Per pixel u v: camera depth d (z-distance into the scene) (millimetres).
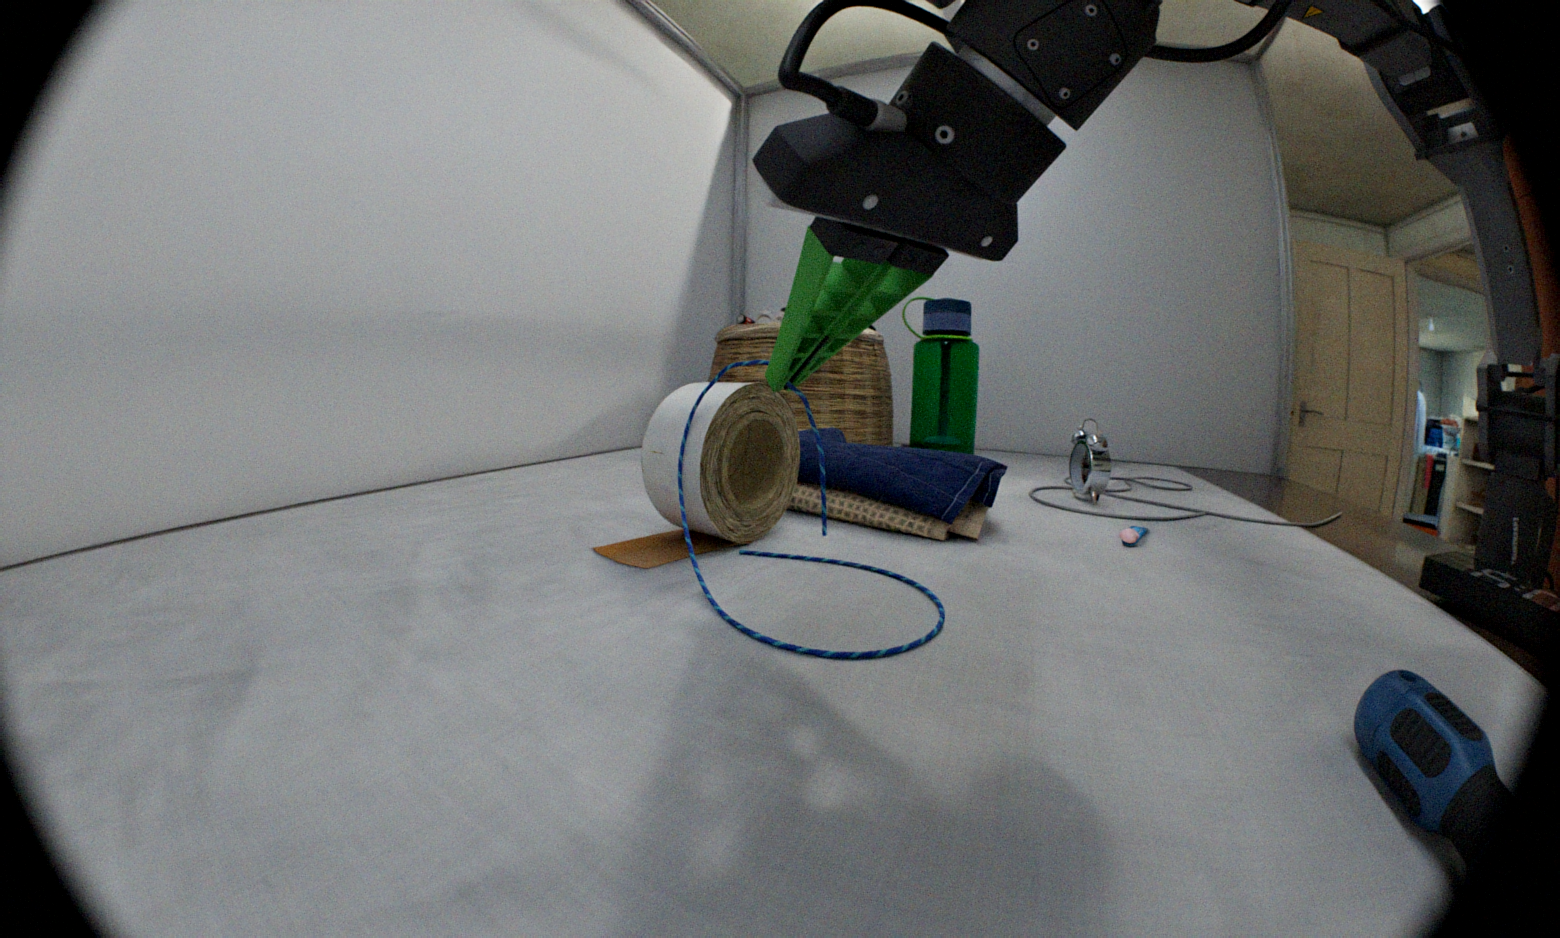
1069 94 116
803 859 95
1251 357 648
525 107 542
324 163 343
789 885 88
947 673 172
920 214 168
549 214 615
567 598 232
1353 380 1808
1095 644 184
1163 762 110
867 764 127
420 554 276
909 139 139
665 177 821
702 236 946
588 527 354
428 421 502
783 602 237
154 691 97
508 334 588
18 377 118
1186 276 684
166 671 110
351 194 378
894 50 1528
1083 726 134
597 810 106
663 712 150
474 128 486
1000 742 132
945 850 95
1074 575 264
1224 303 658
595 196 684
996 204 178
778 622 216
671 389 911
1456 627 116
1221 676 146
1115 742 124
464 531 329
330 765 101
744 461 365
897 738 138
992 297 851
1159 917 64
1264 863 65
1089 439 435
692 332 952
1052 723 138
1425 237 1226
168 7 136
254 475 334
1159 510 416
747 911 81
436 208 469
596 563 282
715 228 983
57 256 134
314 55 293
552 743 130
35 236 107
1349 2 77
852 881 88
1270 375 634
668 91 788
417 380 484
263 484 342
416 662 161
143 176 189
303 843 73
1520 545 107
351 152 365
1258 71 513
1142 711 136
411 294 462
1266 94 517
